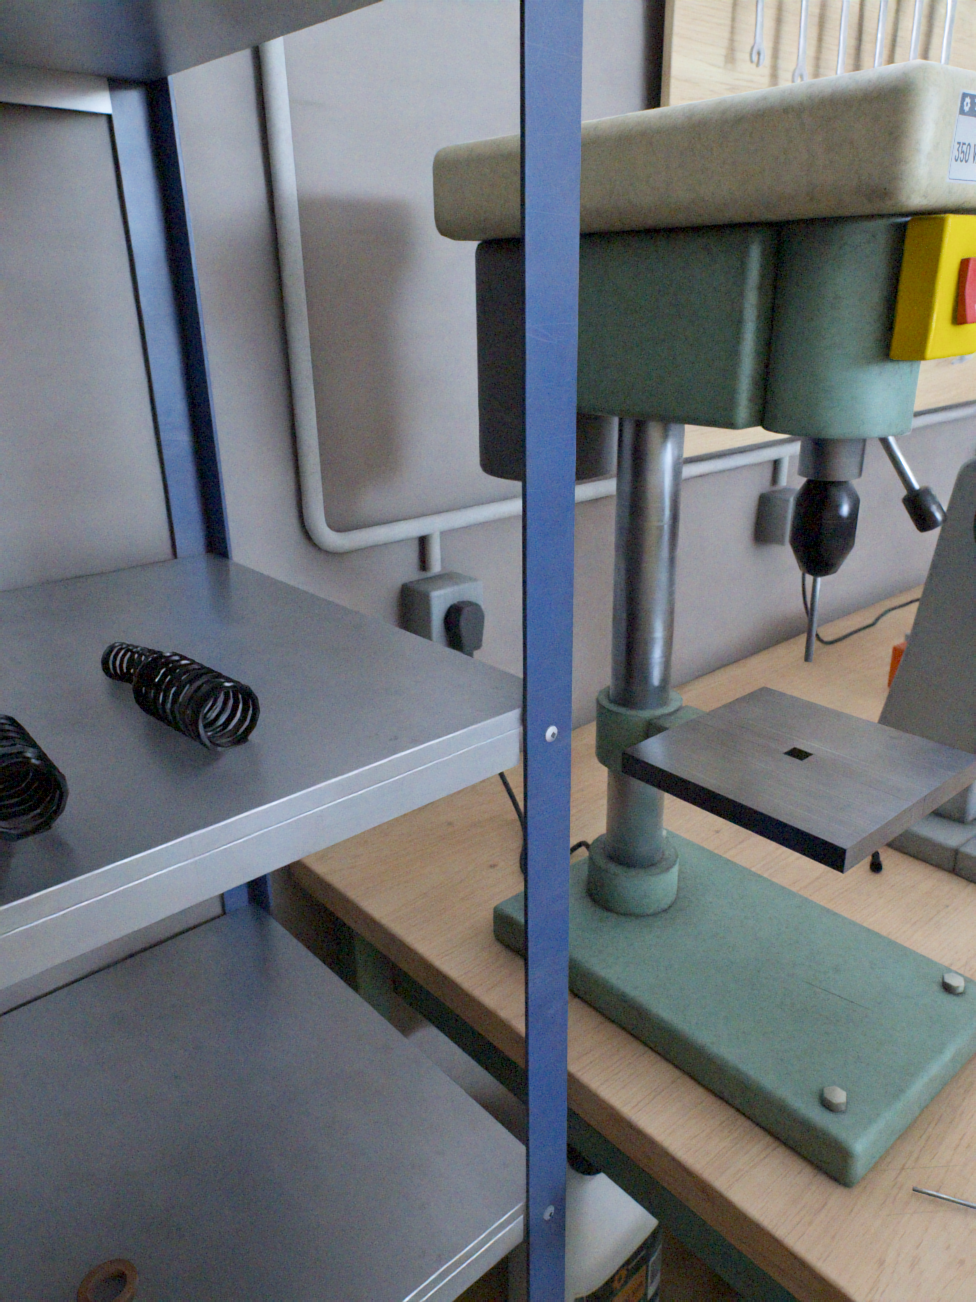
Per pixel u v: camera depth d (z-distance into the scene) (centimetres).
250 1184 69.2
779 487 146.1
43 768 41.8
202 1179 69.6
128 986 88.6
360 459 95.6
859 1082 67.2
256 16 55.6
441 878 96.5
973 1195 63.3
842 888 94.2
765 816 63.0
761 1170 64.9
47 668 60.8
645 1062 73.7
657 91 109.0
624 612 76.9
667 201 58.9
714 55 108.2
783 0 113.2
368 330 92.5
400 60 87.7
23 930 38.4
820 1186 63.8
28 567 77.8
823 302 56.4
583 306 68.3
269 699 55.7
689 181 57.4
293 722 52.8
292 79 81.8
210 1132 73.4
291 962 91.2
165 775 47.3
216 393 84.2
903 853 99.8
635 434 71.6
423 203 92.9
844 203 51.4
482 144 69.5
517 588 114.8
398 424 97.5
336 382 91.7
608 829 85.2
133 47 62.9
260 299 84.7
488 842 102.6
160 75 71.1
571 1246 112.7
